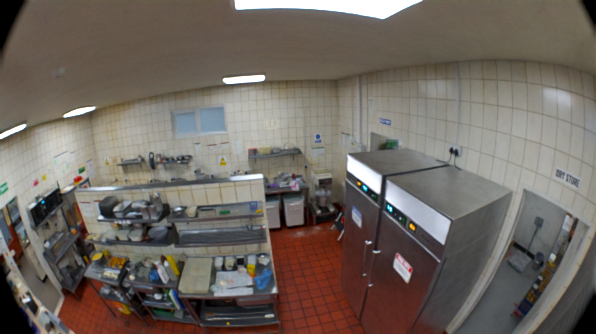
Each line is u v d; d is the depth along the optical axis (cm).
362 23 94.5
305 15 85.5
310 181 495.7
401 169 170.5
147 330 164.8
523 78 86.0
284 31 109.2
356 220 213.3
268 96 431.9
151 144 398.2
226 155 442.2
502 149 118.9
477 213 96.1
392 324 138.0
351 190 221.7
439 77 179.8
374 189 175.5
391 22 88.0
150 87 247.6
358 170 203.4
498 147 123.0
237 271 201.6
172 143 409.7
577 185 40.3
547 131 71.9
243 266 211.8
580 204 34.2
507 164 114.5
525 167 96.1
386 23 90.5
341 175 484.9
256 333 203.6
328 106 462.9
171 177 421.3
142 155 398.0
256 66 227.4
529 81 80.8
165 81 227.8
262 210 205.8
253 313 208.2
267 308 215.0
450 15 63.2
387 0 56.0
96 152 361.9
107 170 380.0
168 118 395.5
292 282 297.6
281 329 203.2
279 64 226.7
